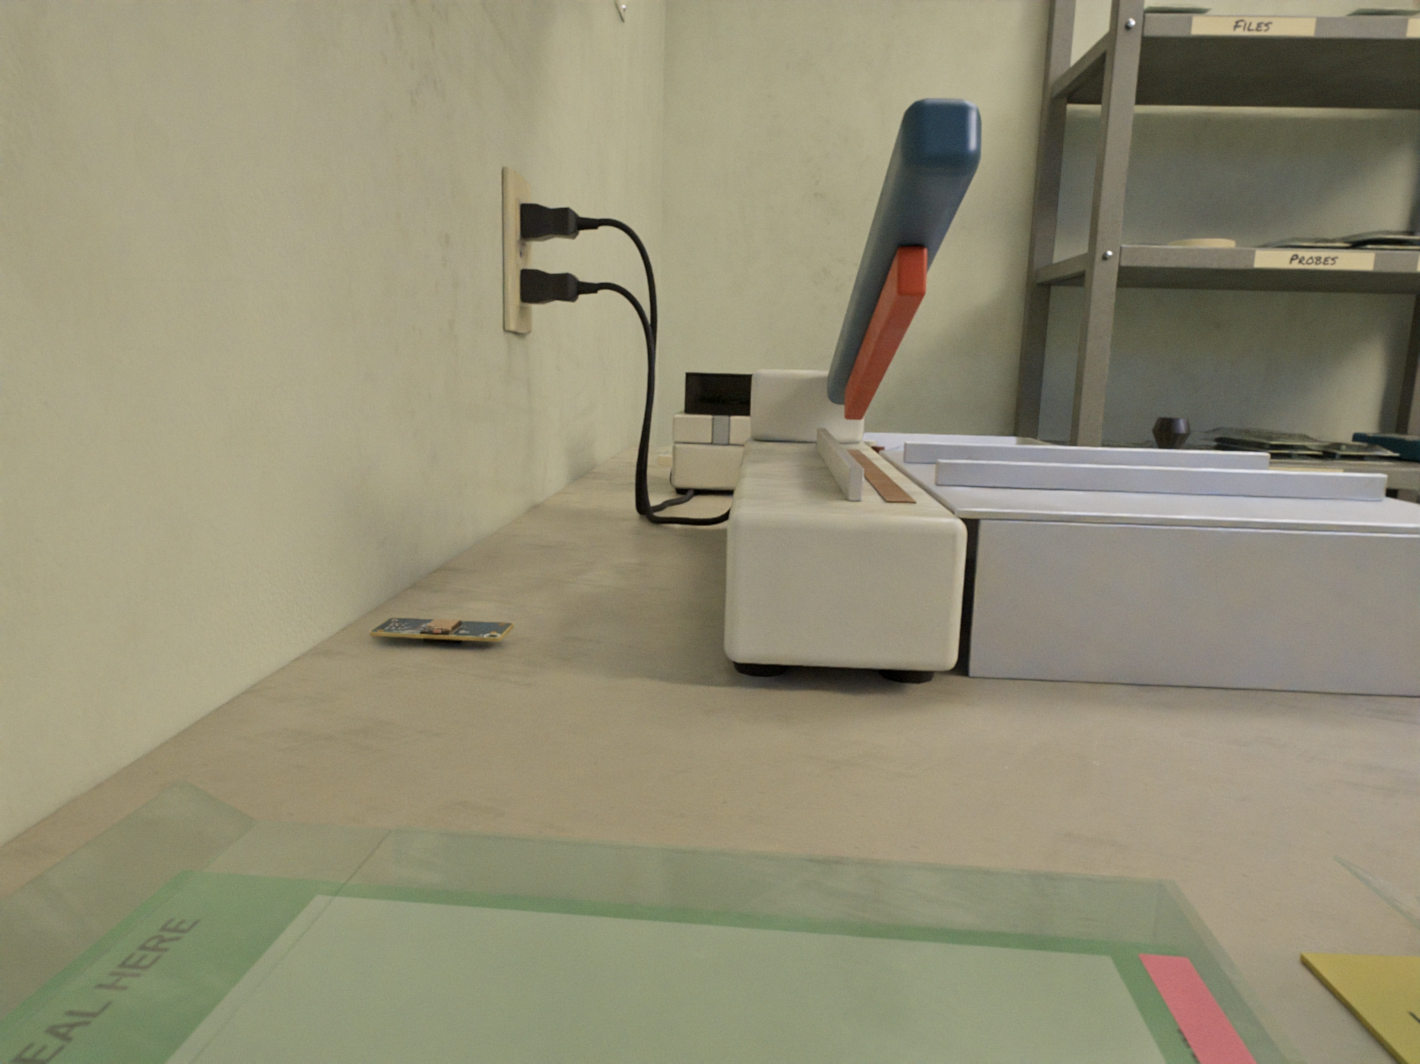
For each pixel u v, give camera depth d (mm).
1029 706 370
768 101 1717
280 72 380
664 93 1724
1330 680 394
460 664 401
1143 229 1720
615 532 713
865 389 544
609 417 1243
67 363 270
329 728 329
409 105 517
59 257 265
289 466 400
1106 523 388
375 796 280
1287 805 291
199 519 336
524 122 759
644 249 735
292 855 246
